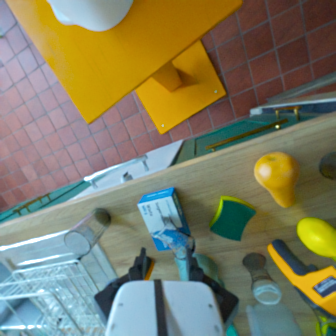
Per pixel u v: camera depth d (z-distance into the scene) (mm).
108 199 424
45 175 1616
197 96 1119
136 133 1298
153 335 121
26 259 582
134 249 460
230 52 1018
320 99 453
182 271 406
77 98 337
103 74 312
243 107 1097
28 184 1695
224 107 1119
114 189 412
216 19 254
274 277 399
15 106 1437
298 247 363
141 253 231
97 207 439
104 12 256
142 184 391
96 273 527
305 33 926
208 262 405
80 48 306
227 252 403
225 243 396
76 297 589
